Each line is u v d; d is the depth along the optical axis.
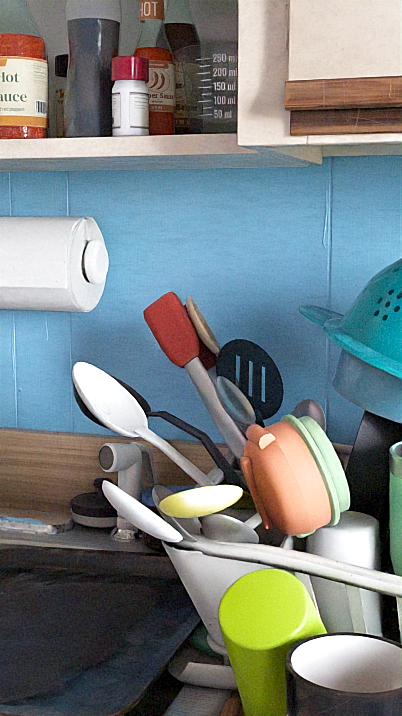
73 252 1.077
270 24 0.785
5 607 0.943
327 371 1.122
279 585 0.637
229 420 0.977
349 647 0.612
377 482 0.785
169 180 1.148
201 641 0.810
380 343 0.773
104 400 0.889
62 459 1.221
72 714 0.674
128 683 0.762
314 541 0.743
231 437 0.974
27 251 1.083
